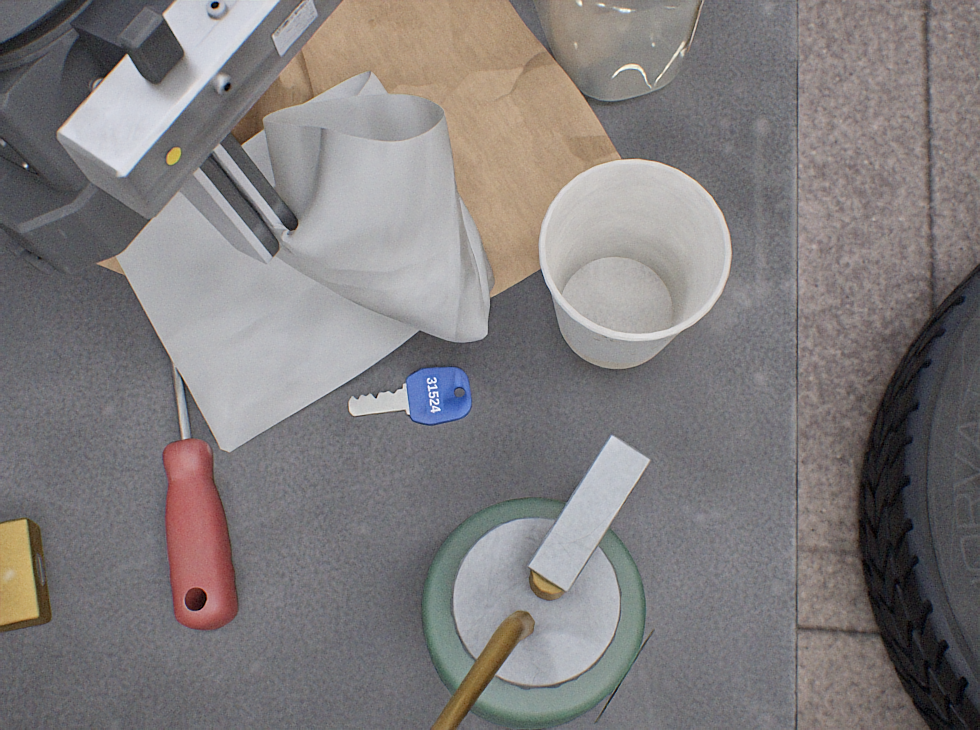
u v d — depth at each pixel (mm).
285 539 622
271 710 604
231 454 631
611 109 674
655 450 634
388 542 622
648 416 638
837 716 1410
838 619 1433
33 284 649
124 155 399
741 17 687
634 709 606
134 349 642
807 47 1588
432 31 681
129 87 407
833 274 1523
